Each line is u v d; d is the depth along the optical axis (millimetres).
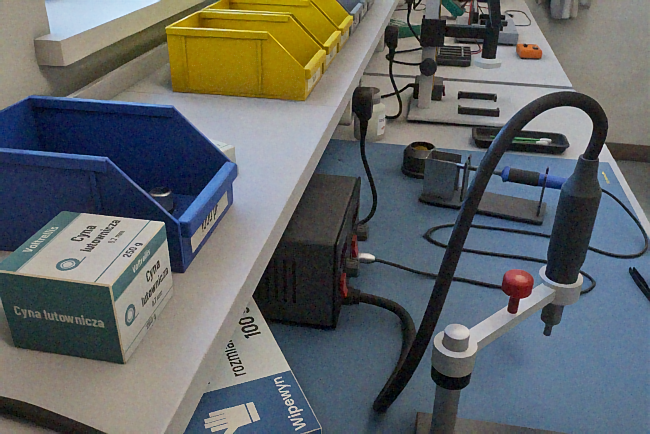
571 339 757
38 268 307
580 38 3308
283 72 691
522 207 1042
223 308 363
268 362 619
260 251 420
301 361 717
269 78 698
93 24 663
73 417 287
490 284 851
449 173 1044
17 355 324
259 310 695
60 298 305
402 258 915
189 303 366
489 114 1426
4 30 557
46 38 603
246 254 415
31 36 596
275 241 459
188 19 744
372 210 996
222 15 772
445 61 1876
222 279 389
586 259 919
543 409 655
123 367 317
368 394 672
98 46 664
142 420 286
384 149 1285
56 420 273
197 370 318
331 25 867
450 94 1572
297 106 686
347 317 790
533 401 665
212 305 365
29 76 600
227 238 433
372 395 671
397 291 842
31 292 307
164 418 288
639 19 3207
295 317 761
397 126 1412
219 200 446
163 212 374
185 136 458
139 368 317
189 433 538
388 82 1720
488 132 1352
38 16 603
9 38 565
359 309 805
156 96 712
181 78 718
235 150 573
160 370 316
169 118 454
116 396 299
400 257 918
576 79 3413
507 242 960
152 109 451
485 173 508
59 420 273
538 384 688
